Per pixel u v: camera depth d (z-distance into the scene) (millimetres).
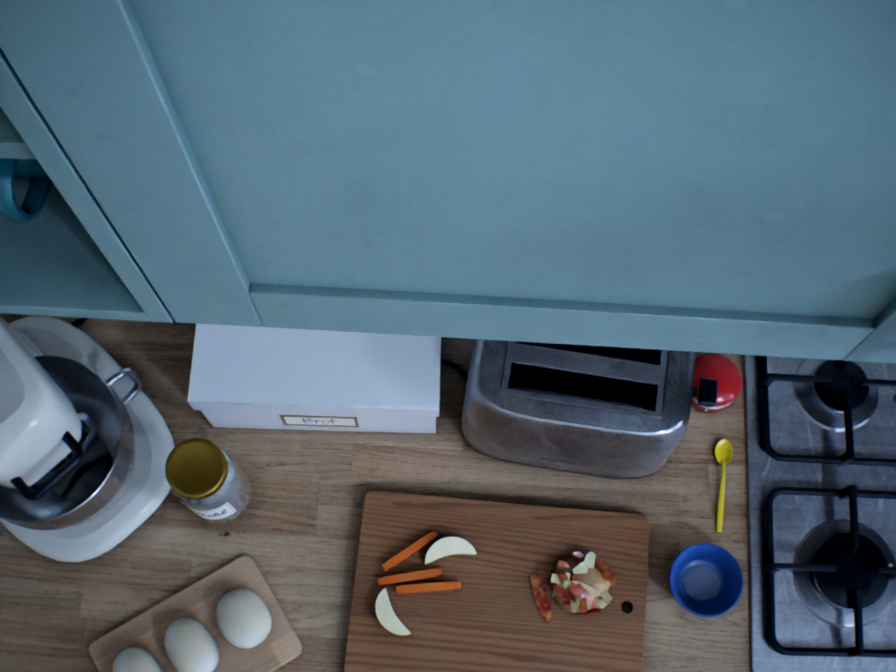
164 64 490
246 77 498
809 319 738
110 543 1268
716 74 473
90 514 1157
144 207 620
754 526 1302
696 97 492
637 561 1275
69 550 1258
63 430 1036
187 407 1357
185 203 612
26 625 1257
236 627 1220
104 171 579
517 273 701
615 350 1248
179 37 469
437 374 1239
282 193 611
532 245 659
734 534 1305
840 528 1298
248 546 1295
